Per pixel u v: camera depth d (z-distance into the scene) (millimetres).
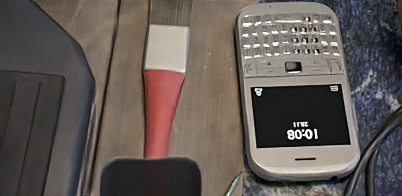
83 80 409
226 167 513
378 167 515
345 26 565
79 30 558
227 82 542
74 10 566
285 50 538
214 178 509
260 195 504
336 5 573
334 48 540
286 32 545
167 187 338
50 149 385
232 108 533
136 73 543
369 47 557
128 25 561
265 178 500
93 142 520
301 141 507
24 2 433
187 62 540
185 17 554
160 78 531
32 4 434
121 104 532
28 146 384
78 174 390
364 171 513
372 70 548
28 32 422
